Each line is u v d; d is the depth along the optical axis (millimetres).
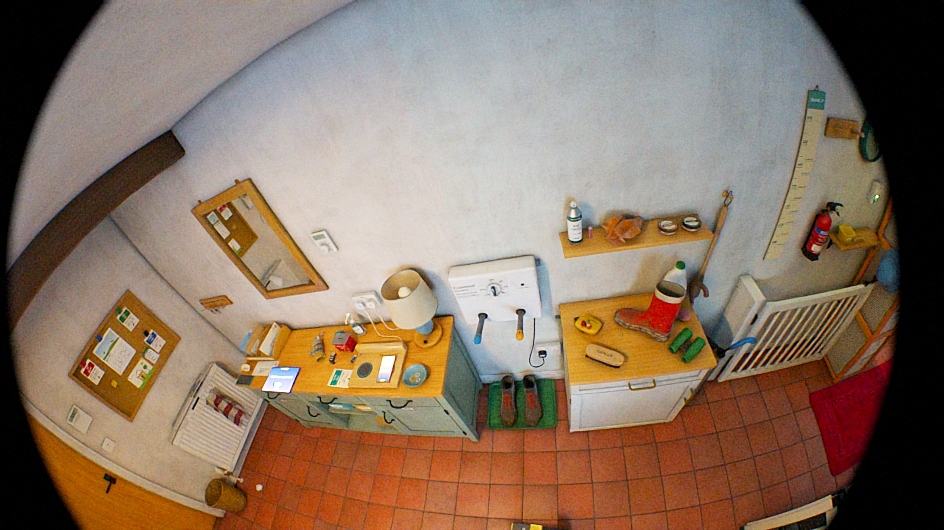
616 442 1574
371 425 2019
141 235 1505
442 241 1295
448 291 1516
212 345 2161
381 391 1405
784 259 1063
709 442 1350
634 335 1224
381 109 922
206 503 1648
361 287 1577
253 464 2137
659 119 811
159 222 1402
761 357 1520
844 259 950
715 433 1367
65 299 1071
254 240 1405
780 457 1078
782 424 1190
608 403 1347
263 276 1603
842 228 815
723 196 940
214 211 1291
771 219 947
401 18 714
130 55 236
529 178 1041
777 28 471
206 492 1729
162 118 713
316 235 1322
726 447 1284
